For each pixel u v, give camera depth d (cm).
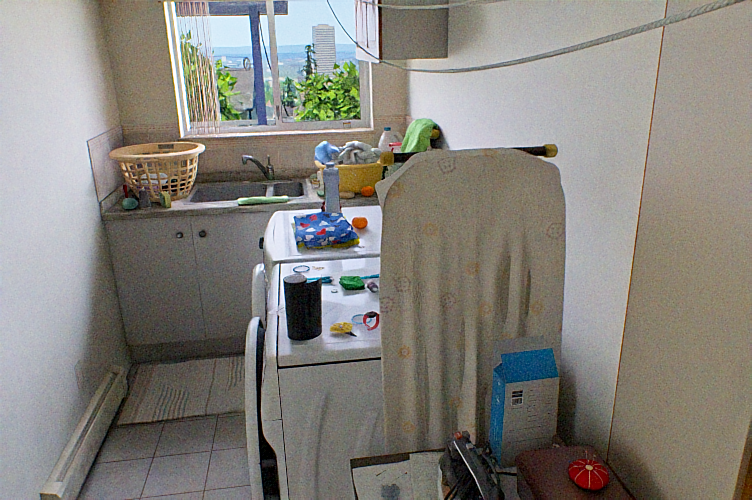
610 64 132.6
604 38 36.8
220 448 264.4
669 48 106.4
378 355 153.0
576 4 146.1
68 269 254.5
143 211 303.1
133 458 259.1
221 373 324.2
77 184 271.9
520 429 135.8
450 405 152.8
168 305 324.3
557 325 150.8
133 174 356.3
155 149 340.9
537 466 123.6
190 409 291.6
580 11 144.3
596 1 136.7
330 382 153.6
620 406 131.7
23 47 225.8
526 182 139.1
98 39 317.0
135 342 328.4
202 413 288.2
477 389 150.3
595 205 143.6
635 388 125.1
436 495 130.6
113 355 305.8
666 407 114.7
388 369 146.7
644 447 123.3
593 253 146.2
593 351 149.6
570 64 151.3
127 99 342.9
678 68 104.3
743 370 93.7
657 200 113.0
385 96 364.2
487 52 213.1
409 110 360.0
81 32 291.2
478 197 138.5
